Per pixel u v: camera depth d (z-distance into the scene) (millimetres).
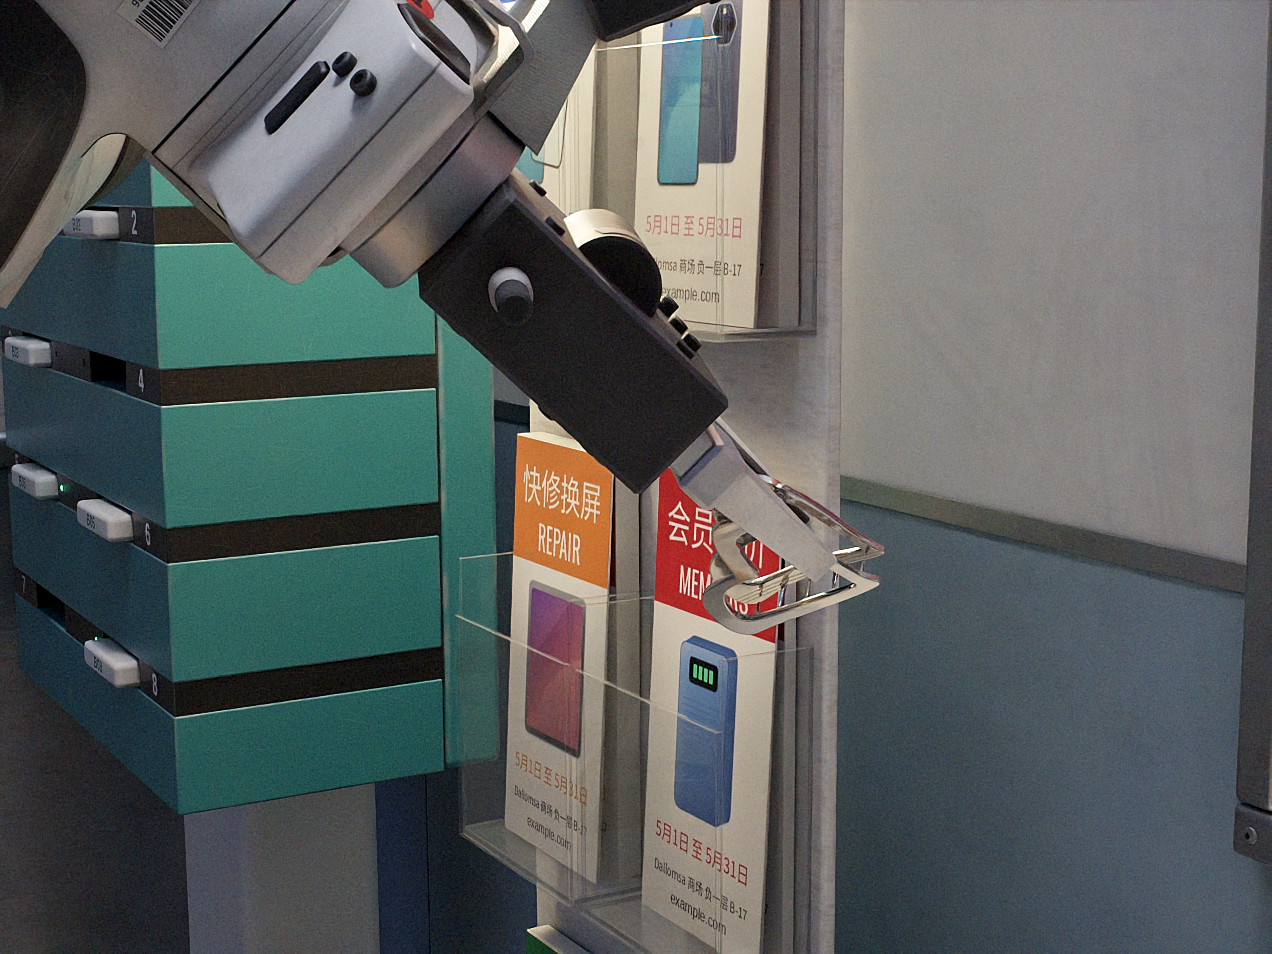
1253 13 755
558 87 524
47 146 488
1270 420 742
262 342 1121
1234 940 802
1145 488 828
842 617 1024
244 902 1308
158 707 1151
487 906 1444
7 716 1566
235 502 1126
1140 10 807
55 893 1605
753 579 613
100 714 1271
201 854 1378
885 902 1012
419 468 1181
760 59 790
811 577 562
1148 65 805
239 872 1307
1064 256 858
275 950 1318
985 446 915
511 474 1349
